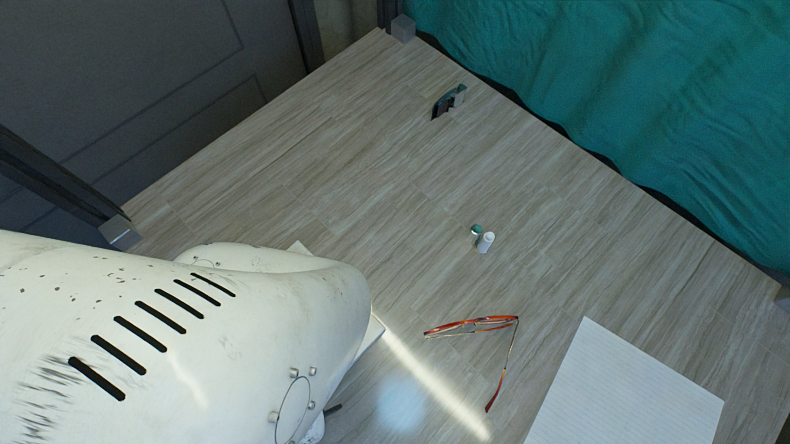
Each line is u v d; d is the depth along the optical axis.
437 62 0.802
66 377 0.095
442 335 0.573
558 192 0.676
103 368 0.096
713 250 0.633
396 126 0.733
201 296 0.116
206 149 0.708
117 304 0.107
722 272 0.617
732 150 0.545
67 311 0.103
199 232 0.640
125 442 0.092
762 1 0.418
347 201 0.666
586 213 0.659
